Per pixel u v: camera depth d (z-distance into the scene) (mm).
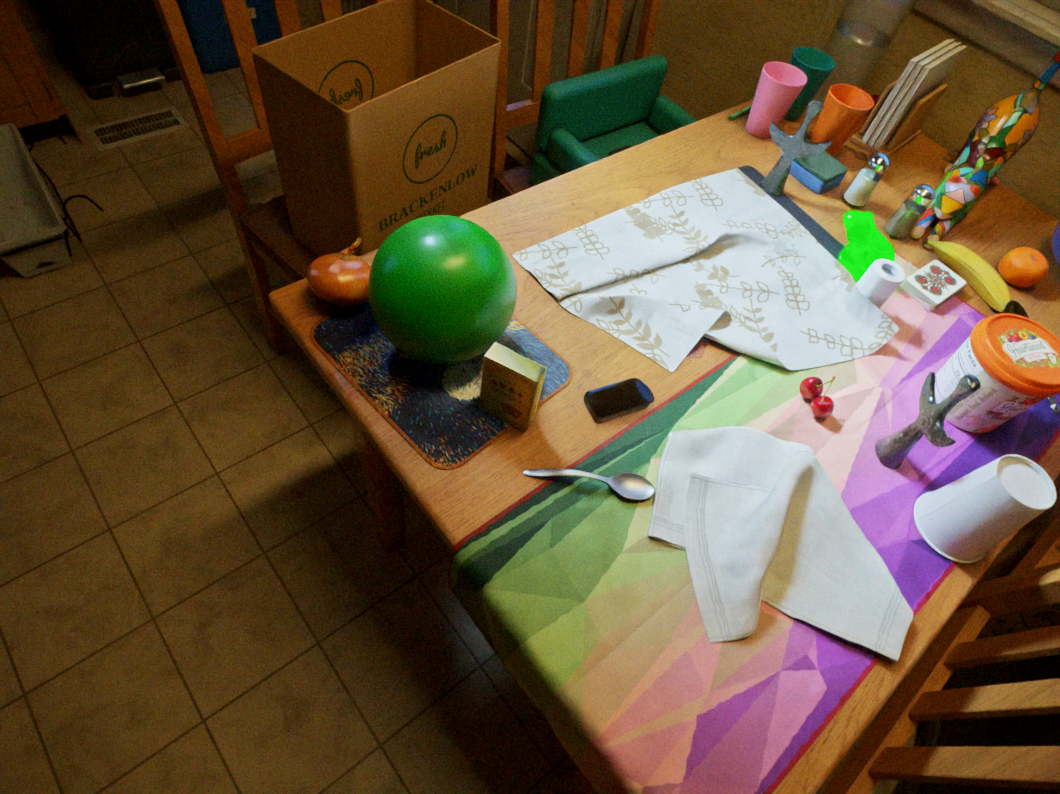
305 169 1020
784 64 1055
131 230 1784
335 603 1284
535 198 926
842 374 808
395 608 1295
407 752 1152
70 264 1685
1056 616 1211
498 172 1414
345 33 1024
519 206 910
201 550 1307
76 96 2091
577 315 801
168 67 2172
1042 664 1087
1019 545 1204
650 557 629
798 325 846
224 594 1264
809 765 541
